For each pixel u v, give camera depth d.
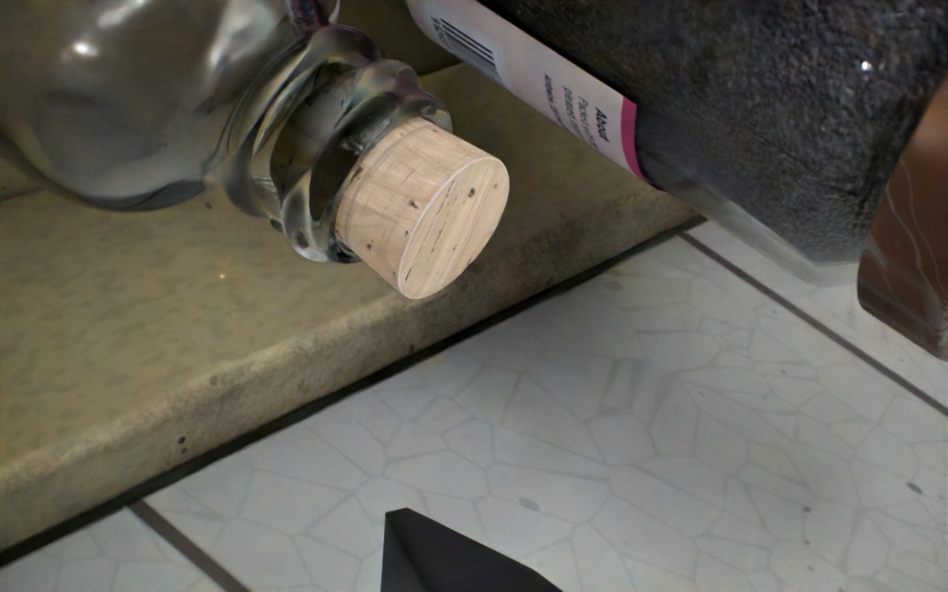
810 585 0.300
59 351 0.263
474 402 0.311
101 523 0.259
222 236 0.300
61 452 0.248
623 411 0.323
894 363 0.367
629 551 0.292
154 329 0.275
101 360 0.265
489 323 0.343
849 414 0.346
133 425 0.258
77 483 0.253
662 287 0.362
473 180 0.172
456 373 0.316
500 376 0.319
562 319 0.341
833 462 0.332
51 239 0.284
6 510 0.243
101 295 0.277
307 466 0.283
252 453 0.282
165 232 0.296
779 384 0.347
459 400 0.310
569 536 0.290
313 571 0.265
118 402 0.259
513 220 0.335
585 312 0.345
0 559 0.256
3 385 0.254
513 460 0.301
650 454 0.315
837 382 0.354
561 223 0.340
